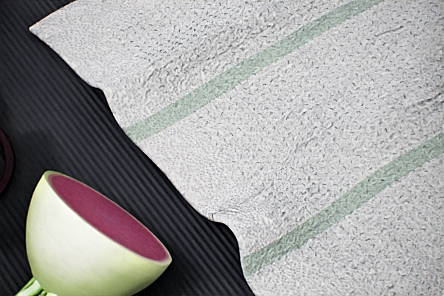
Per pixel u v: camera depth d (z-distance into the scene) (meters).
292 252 0.625
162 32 0.705
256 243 0.612
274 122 0.673
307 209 0.638
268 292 0.612
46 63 0.690
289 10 0.717
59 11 0.705
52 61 0.692
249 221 0.617
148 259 0.561
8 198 0.638
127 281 0.561
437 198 0.655
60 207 0.551
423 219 0.646
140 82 0.667
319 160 0.662
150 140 0.657
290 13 0.716
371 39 0.714
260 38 0.705
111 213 0.596
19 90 0.678
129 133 0.657
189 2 0.720
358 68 0.701
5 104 0.672
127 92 0.664
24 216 0.632
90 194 0.604
